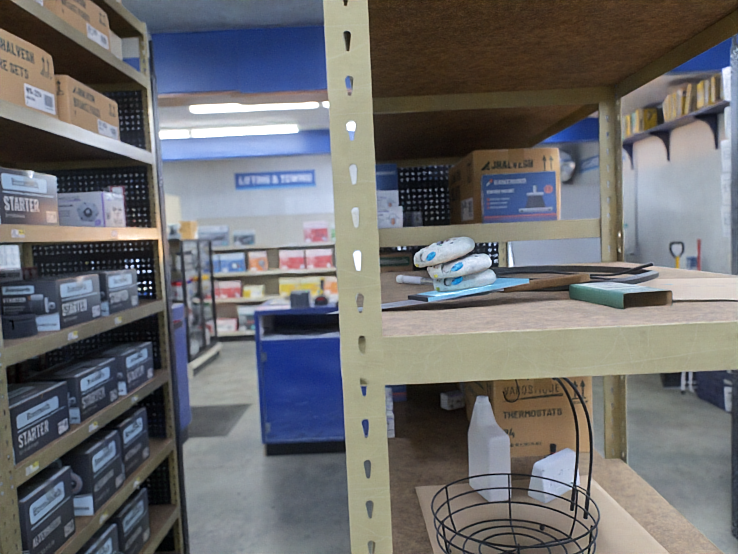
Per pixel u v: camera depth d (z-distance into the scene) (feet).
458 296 2.384
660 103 20.613
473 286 2.360
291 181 30.400
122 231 7.457
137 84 8.615
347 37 3.227
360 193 1.772
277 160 30.347
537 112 5.592
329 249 29.234
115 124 7.641
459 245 2.326
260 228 30.364
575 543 3.546
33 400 5.498
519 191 5.084
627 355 1.815
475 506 4.160
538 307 2.278
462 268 2.319
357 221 30.307
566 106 5.373
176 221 24.921
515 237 4.799
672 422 14.694
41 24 6.241
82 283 6.500
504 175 5.089
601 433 14.153
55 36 6.612
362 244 1.783
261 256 29.274
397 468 4.898
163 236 8.855
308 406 13.386
